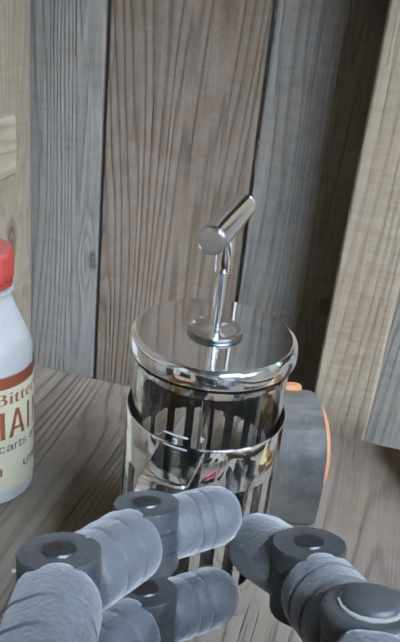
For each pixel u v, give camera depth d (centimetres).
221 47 55.7
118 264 65.5
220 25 55.1
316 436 42.6
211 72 56.6
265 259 61.6
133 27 56.8
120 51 57.8
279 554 24.0
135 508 23.5
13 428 41.4
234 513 25.0
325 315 62.3
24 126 61.2
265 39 54.6
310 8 53.0
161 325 33.2
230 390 30.2
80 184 63.3
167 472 30.0
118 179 62.2
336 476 49.0
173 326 33.2
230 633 36.8
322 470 42.5
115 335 68.6
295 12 53.4
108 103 59.8
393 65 46.6
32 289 69.0
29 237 66.3
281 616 24.1
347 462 50.5
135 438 33.2
